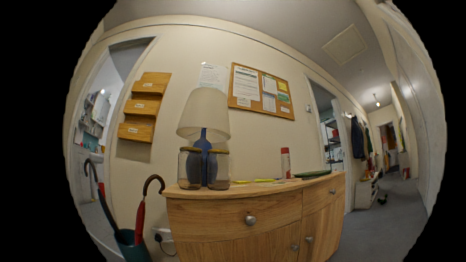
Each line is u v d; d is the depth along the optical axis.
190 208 0.266
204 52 0.803
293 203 0.418
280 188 0.401
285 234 0.366
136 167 0.429
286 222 0.383
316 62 1.780
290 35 1.314
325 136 3.308
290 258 0.339
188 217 0.254
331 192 0.533
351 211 1.257
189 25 0.798
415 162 0.821
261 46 1.162
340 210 0.569
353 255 0.380
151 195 0.435
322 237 0.448
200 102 0.447
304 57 1.626
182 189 0.316
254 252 0.296
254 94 0.895
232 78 0.847
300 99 1.174
